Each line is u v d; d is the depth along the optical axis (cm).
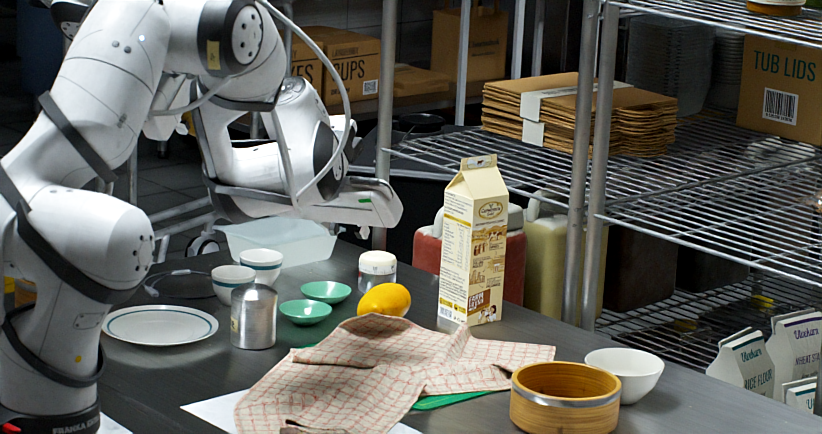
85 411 210.3
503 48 767.3
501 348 288.5
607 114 295.3
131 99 210.3
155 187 674.5
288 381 270.6
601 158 297.1
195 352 281.2
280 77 240.2
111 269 200.4
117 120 208.8
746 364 303.3
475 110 821.1
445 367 273.3
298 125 256.2
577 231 303.5
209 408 259.7
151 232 204.7
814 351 316.5
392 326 292.8
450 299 300.4
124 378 269.4
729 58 375.7
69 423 208.8
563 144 336.9
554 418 252.8
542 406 253.1
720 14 282.5
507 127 346.5
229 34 218.2
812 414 267.7
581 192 301.9
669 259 376.1
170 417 256.1
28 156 207.0
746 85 361.4
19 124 757.9
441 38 758.0
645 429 259.7
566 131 335.8
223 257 327.7
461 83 721.3
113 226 200.3
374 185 269.6
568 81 354.4
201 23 218.3
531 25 789.4
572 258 304.7
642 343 386.7
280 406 258.9
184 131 288.3
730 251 387.4
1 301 206.9
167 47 217.0
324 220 278.5
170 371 273.0
